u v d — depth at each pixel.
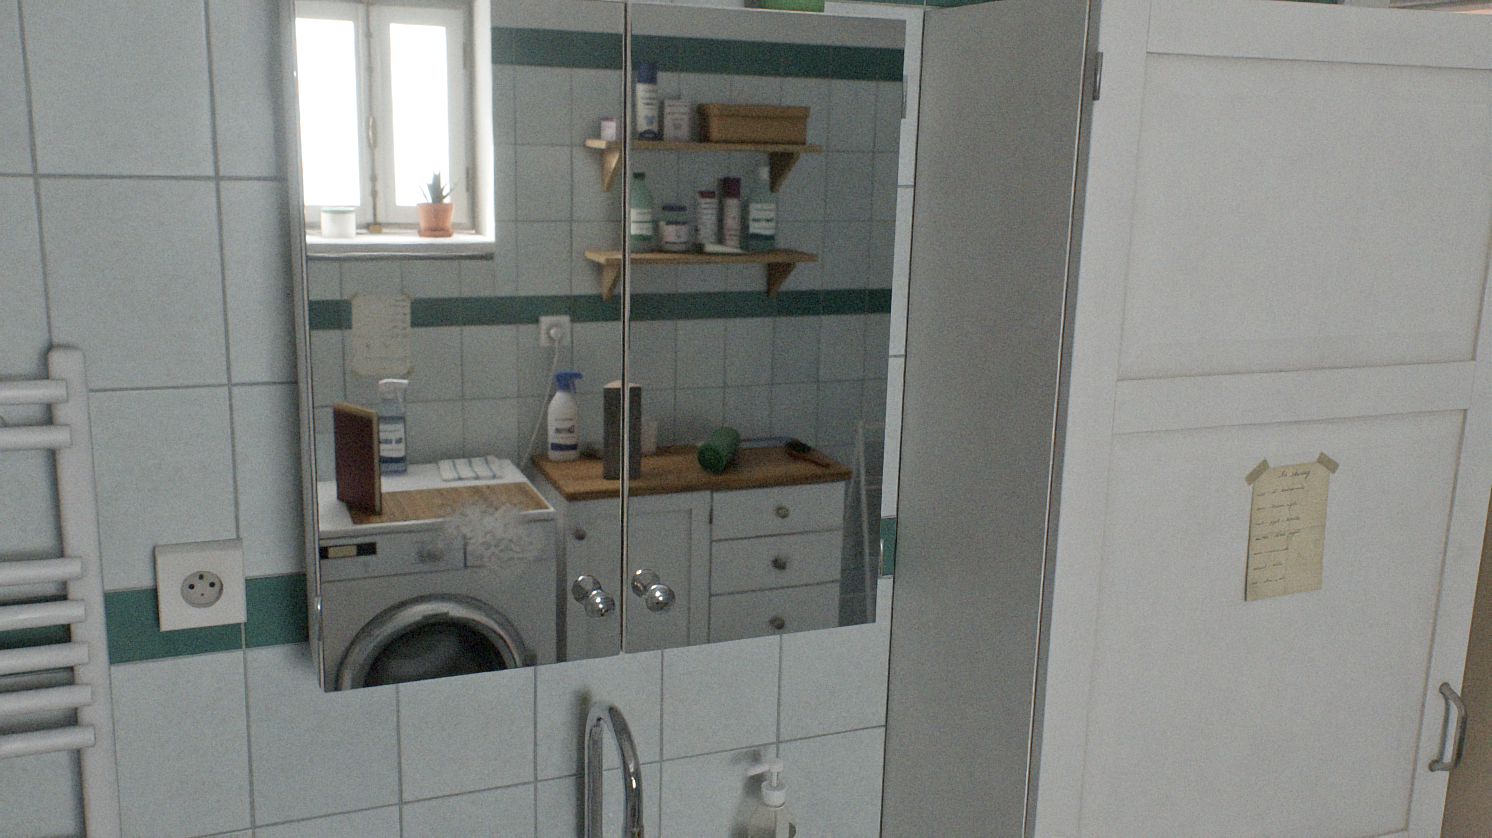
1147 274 1.319
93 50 1.226
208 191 1.287
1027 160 1.354
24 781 1.337
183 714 1.381
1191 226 1.325
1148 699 1.434
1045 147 1.324
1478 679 2.836
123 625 1.340
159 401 1.309
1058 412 1.330
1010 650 1.434
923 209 1.554
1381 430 1.484
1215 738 1.483
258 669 1.400
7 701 1.240
